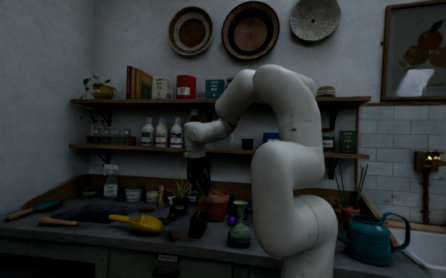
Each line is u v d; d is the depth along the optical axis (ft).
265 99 1.608
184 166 4.822
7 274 3.836
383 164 4.028
